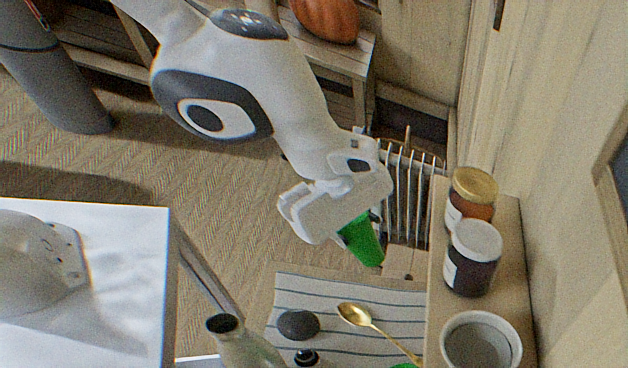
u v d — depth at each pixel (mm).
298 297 761
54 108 1428
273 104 424
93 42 1593
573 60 462
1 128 1405
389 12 1876
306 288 777
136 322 635
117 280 652
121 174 1515
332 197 561
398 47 2016
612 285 331
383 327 810
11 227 552
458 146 2066
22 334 565
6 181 1329
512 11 856
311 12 1570
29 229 576
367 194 617
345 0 1627
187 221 1538
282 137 463
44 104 1414
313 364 680
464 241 429
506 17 926
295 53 410
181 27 409
